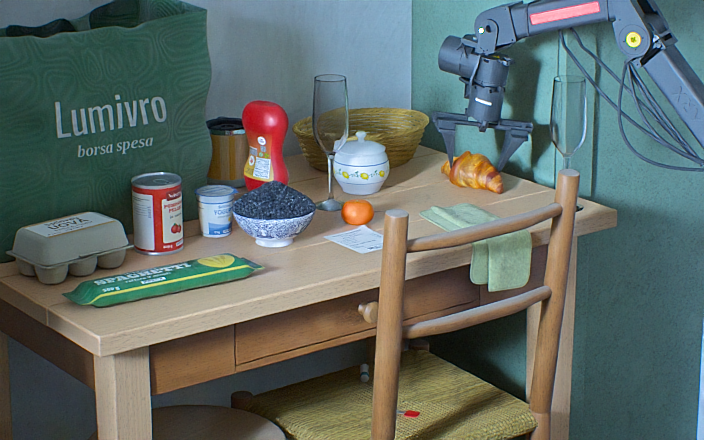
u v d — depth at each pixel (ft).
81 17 9.514
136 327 8.037
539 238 9.400
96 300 8.194
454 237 8.729
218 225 9.235
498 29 9.693
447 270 9.296
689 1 10.582
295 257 8.953
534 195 9.956
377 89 11.088
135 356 8.234
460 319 8.947
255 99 10.556
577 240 10.455
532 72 10.298
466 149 10.905
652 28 9.307
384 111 10.875
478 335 11.139
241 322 8.580
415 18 11.076
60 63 8.862
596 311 10.733
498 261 9.193
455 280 9.346
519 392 10.916
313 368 11.304
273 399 9.860
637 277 10.879
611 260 10.706
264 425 9.507
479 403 9.798
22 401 10.093
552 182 10.330
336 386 10.019
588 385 10.845
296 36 10.630
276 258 8.940
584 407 10.870
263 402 9.806
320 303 8.842
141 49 9.104
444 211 9.568
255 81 10.527
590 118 10.283
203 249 9.080
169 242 8.985
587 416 10.905
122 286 8.278
